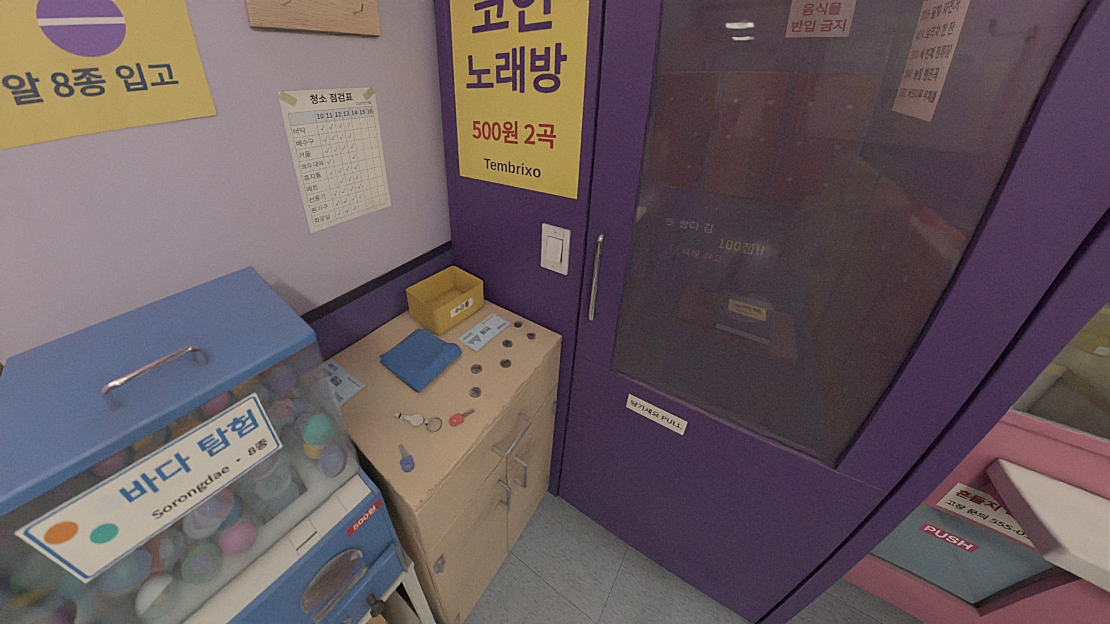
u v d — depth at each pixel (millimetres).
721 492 709
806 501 588
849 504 536
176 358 303
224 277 491
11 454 214
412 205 903
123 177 438
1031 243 324
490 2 702
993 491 532
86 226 412
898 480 476
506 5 681
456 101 852
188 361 329
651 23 532
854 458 515
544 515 1086
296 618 375
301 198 662
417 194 909
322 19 604
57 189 381
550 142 718
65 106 372
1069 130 285
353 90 700
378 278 856
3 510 187
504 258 919
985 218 352
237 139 550
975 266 364
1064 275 312
